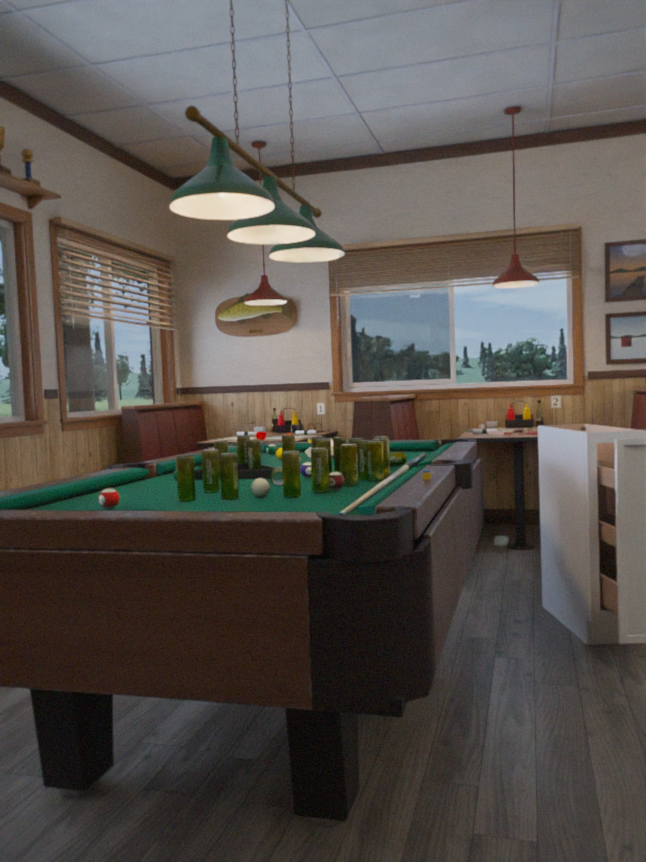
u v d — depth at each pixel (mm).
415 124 5316
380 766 2196
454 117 5211
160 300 6298
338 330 6122
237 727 2482
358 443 2564
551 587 3550
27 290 4559
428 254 5854
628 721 2438
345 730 1872
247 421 6377
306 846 1832
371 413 4881
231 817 1967
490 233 5691
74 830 1943
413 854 1788
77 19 3712
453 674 2865
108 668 1712
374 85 4611
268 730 2451
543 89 4791
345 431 6155
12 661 1779
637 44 4224
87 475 2625
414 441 3680
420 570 1620
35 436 4595
